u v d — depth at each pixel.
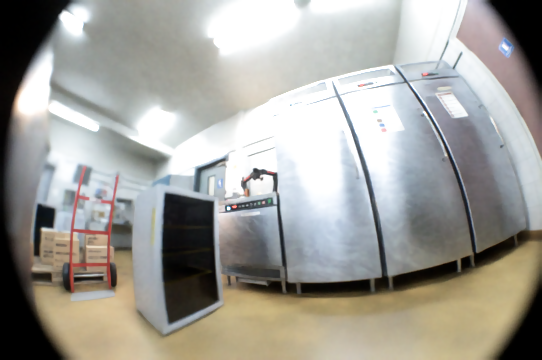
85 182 2.134
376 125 1.002
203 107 2.710
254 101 2.793
